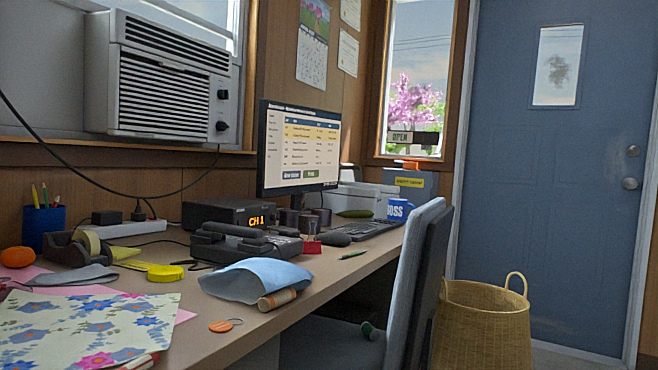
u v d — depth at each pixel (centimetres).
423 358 100.2
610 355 224.0
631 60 214.7
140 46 109.0
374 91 268.0
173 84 121.9
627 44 215.2
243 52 163.8
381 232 140.1
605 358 223.5
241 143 167.8
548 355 223.0
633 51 214.2
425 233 85.6
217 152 142.2
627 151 216.0
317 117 160.9
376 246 119.8
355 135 264.2
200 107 129.9
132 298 66.9
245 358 62.2
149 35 111.1
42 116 101.4
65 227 94.0
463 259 255.7
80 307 62.2
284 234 119.2
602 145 221.3
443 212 99.3
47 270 78.8
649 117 212.4
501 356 148.6
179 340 54.3
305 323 130.3
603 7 219.2
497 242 246.3
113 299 66.1
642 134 213.9
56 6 102.1
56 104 104.1
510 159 241.3
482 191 249.2
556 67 231.1
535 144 235.4
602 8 219.4
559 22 227.8
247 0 163.0
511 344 150.1
